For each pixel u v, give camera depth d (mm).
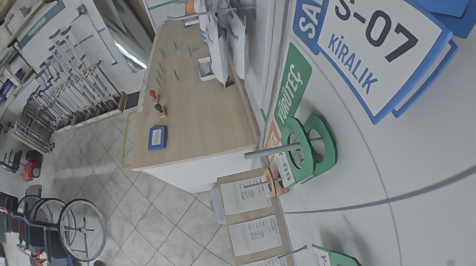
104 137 1721
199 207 1284
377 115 51
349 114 109
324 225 168
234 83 773
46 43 904
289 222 328
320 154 168
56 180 1428
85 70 1358
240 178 516
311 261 209
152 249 1091
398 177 64
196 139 642
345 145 121
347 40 56
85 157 1594
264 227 430
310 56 143
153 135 647
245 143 618
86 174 1474
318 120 146
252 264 374
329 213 156
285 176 200
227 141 628
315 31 121
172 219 1236
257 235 420
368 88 53
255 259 383
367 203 94
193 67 869
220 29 268
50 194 1314
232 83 766
